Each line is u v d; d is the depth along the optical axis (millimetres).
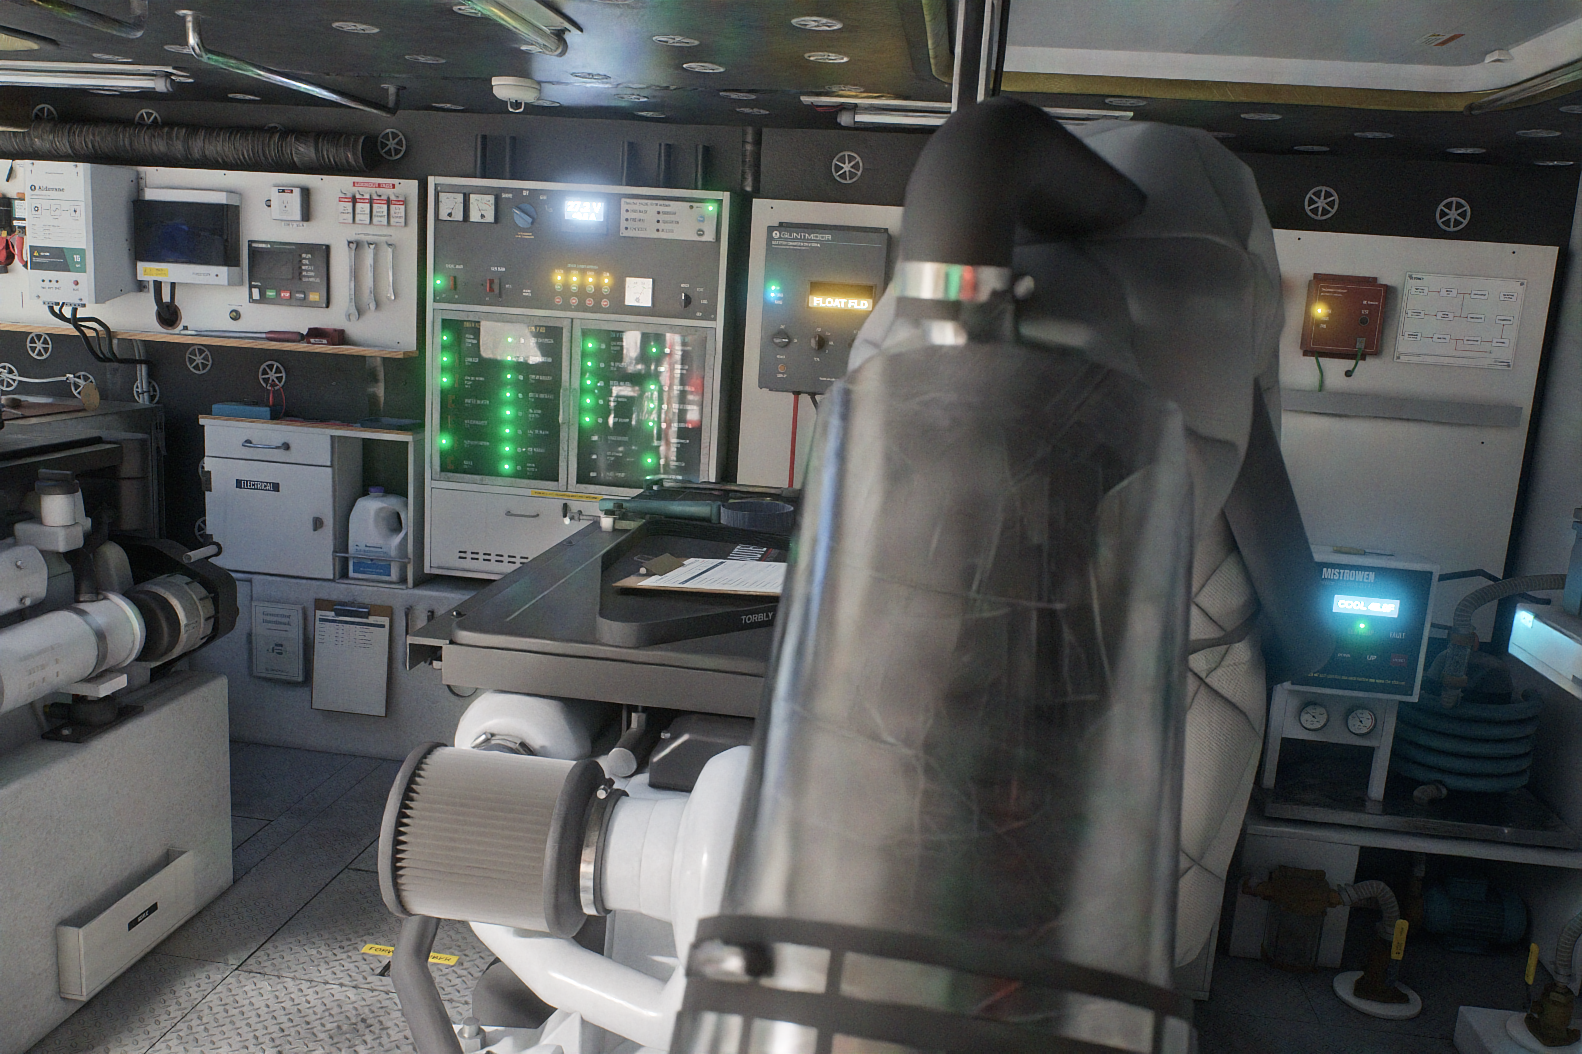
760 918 360
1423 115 2424
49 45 2576
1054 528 390
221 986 2421
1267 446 665
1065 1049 329
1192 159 533
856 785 367
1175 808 392
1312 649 836
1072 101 2544
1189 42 2182
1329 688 2678
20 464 2310
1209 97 2365
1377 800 2789
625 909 1190
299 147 3350
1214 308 475
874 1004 332
